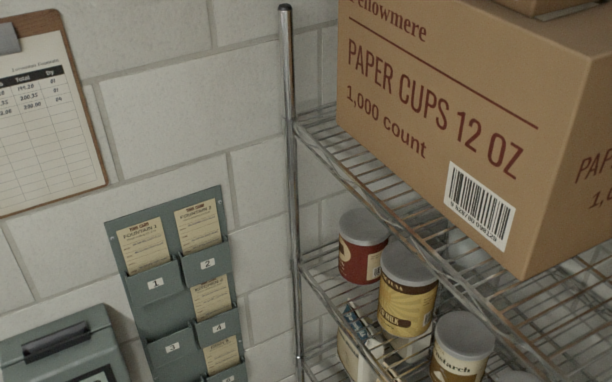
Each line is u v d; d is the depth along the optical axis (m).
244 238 1.230
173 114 0.982
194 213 1.114
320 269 1.416
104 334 1.067
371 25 0.809
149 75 0.923
